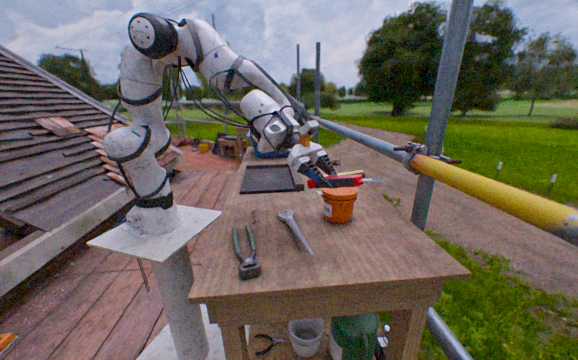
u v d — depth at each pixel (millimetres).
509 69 33343
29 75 2756
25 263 1412
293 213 730
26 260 1419
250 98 589
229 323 516
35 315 1386
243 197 895
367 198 861
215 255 564
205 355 1126
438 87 636
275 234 645
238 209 798
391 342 690
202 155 5301
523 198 392
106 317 1362
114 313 1387
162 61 644
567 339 3500
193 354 1065
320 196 888
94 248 2013
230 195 916
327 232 649
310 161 534
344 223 694
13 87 2375
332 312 533
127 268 1762
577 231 319
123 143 657
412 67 39623
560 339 3514
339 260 537
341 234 638
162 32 568
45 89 2712
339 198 647
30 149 2007
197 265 1776
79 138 2527
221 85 648
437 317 647
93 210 1970
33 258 1461
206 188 3328
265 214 759
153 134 761
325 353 936
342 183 507
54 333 1275
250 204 834
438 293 558
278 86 669
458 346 571
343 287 471
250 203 842
